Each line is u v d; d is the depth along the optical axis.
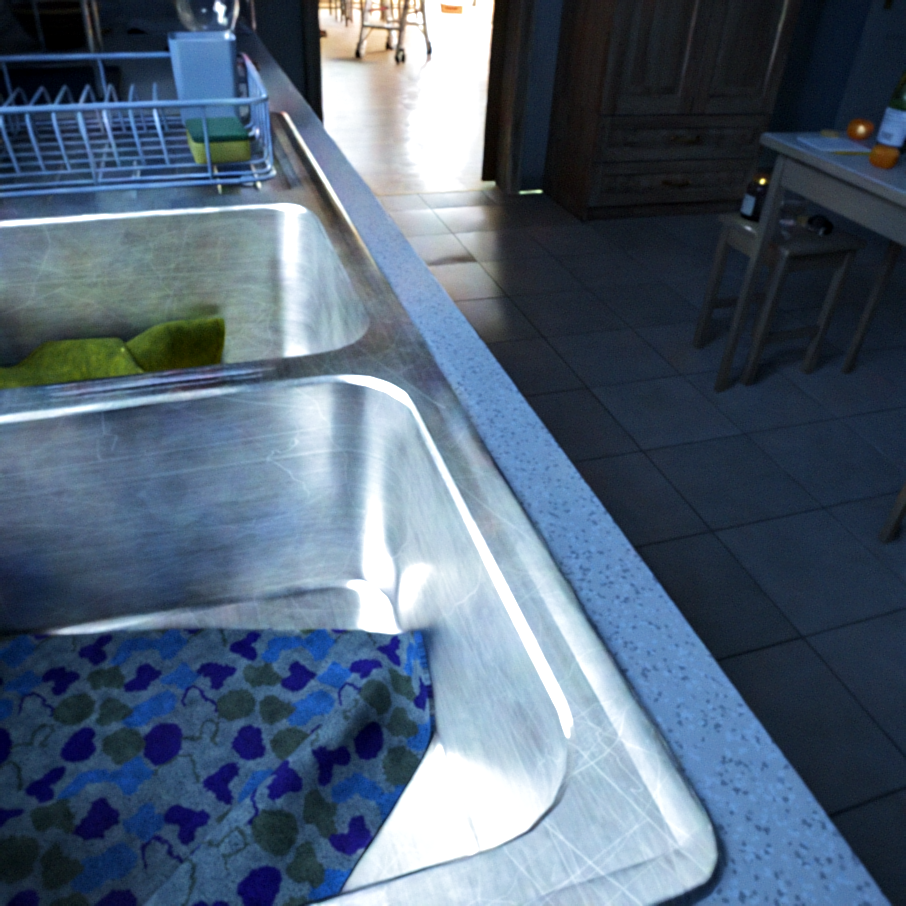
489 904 0.247
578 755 0.294
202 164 0.878
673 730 0.307
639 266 3.091
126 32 1.722
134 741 0.480
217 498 0.538
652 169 3.413
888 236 1.628
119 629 0.559
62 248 0.754
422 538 0.493
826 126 4.152
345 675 0.531
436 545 0.464
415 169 4.061
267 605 0.586
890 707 1.391
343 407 0.529
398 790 0.464
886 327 2.744
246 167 0.925
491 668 0.389
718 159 3.489
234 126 0.898
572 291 2.853
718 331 2.640
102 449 0.490
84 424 0.478
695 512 1.834
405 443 0.510
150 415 0.489
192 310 0.830
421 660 0.511
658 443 2.061
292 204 0.801
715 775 0.292
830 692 1.414
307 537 0.581
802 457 2.040
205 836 0.434
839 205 1.743
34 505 0.496
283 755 0.479
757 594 1.615
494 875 0.255
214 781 0.462
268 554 0.578
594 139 3.267
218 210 0.784
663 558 1.694
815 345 2.356
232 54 0.967
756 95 3.362
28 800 0.442
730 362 2.237
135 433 0.492
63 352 0.722
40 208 0.762
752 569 1.678
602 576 0.377
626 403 2.220
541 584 0.367
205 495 0.533
